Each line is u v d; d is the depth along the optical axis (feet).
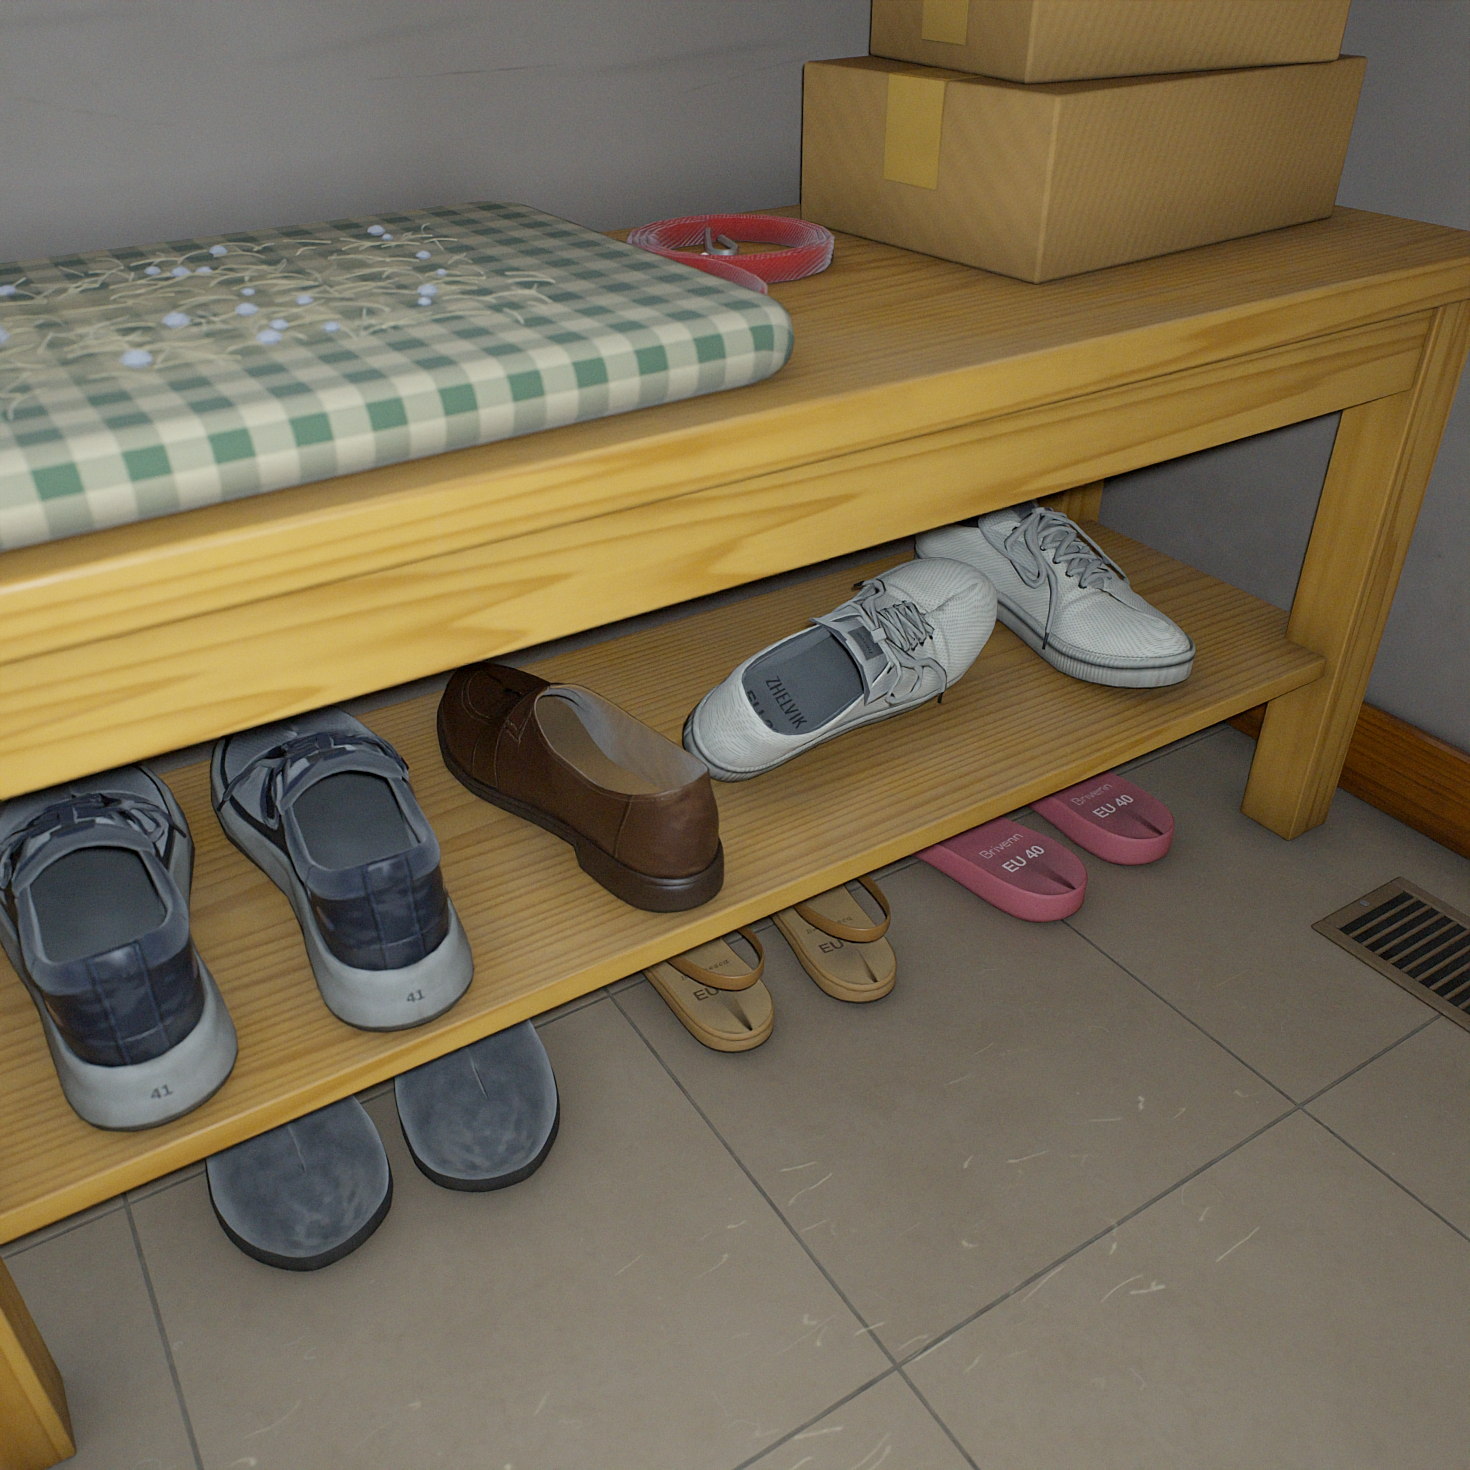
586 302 1.981
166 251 2.289
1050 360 2.141
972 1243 2.486
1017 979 3.085
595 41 2.758
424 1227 2.527
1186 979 3.080
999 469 2.271
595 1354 2.304
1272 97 2.638
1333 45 2.658
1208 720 3.069
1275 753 3.463
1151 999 3.026
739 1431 2.187
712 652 3.289
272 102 2.486
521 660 3.390
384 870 2.073
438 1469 2.139
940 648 2.937
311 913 2.292
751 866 2.568
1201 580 3.605
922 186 2.611
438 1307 2.384
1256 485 3.699
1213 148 2.596
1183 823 3.591
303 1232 2.386
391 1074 2.190
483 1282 2.426
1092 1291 2.399
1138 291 2.429
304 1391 2.252
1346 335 2.629
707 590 2.046
